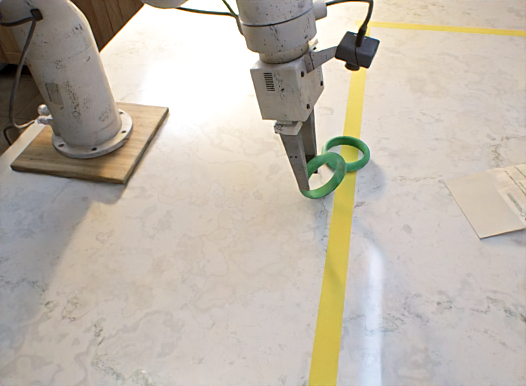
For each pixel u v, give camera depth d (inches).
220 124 28.96
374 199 23.81
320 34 37.51
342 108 29.82
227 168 25.91
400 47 35.51
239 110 30.02
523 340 18.02
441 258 20.98
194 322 19.02
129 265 21.23
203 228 22.73
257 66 17.89
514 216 22.12
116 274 20.89
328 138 27.60
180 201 24.14
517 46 35.06
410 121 28.58
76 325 19.08
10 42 80.45
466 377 17.04
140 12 42.05
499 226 21.89
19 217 23.65
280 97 18.22
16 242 22.44
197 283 20.40
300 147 20.15
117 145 26.65
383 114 29.21
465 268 20.54
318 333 18.49
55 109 24.52
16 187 25.31
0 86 86.12
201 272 20.82
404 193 24.06
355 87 31.58
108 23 72.94
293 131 19.07
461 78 32.01
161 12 41.62
